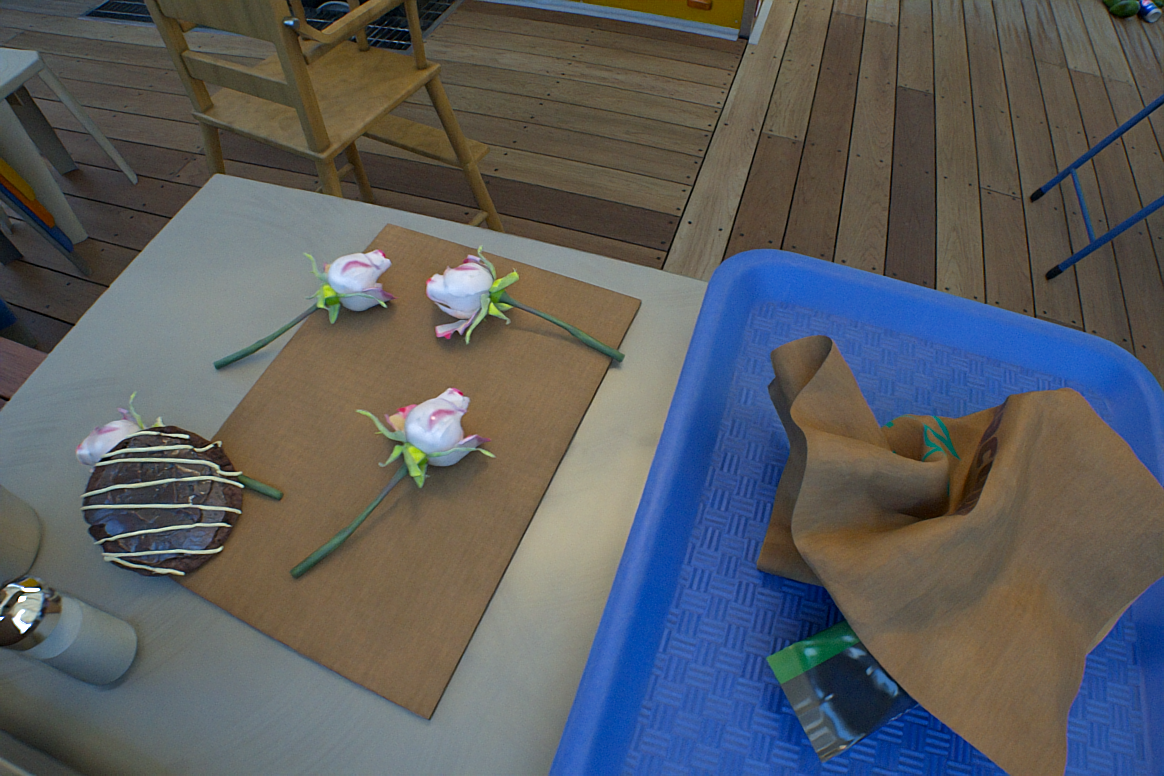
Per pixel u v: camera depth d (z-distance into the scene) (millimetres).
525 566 376
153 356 456
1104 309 1704
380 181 1951
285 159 2023
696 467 380
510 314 472
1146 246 1855
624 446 419
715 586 350
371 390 436
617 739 300
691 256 1778
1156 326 1674
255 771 311
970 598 282
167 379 445
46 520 383
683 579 352
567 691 338
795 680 299
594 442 420
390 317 470
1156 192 2007
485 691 337
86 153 2080
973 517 270
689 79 2271
